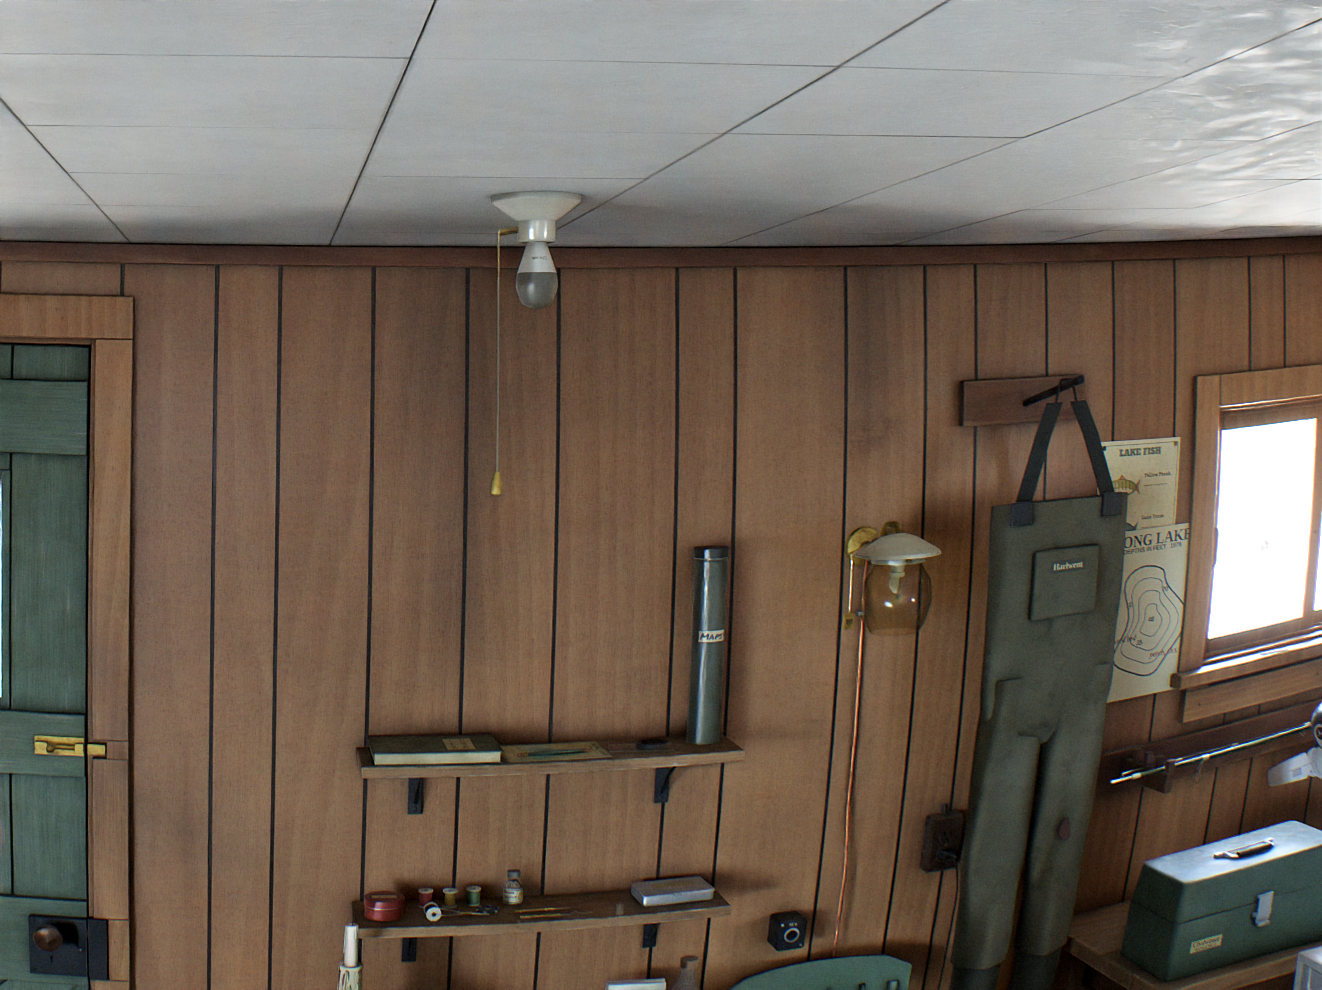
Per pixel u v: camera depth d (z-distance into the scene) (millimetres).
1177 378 2607
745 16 1012
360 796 2519
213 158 1680
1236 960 1957
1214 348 2614
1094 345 2620
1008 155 1596
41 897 2504
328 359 2635
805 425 2608
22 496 2621
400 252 2649
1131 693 2507
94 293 2655
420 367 2632
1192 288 2632
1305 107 1272
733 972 2452
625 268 2653
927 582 2560
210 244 2657
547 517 2591
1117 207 2092
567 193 1924
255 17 1046
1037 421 2580
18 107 1393
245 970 2470
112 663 2544
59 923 2469
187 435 2618
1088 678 2335
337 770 2527
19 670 2575
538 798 2514
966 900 2279
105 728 2526
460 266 2646
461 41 1105
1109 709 2510
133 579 2581
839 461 2597
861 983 2365
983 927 2250
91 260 2652
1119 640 2525
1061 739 2317
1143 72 1142
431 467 2606
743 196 1960
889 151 1575
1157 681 2509
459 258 2647
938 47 1084
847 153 1593
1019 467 2589
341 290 2652
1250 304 2625
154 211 2189
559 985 2456
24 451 2615
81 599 2594
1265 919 1956
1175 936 1980
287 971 2469
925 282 2643
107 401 2611
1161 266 2640
